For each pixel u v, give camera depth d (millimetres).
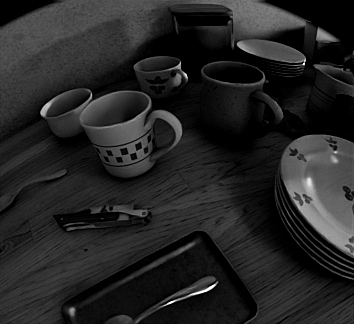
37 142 395
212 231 289
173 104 378
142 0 272
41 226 326
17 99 374
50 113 356
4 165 390
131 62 406
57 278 297
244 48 365
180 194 311
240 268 272
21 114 408
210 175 315
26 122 431
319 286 254
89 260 299
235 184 306
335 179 244
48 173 359
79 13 262
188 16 259
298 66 343
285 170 239
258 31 387
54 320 282
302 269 262
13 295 300
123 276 279
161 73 325
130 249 296
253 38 407
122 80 433
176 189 314
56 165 362
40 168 367
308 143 249
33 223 330
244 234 283
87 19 281
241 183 306
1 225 341
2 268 315
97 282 271
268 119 342
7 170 383
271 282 263
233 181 308
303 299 252
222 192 305
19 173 373
